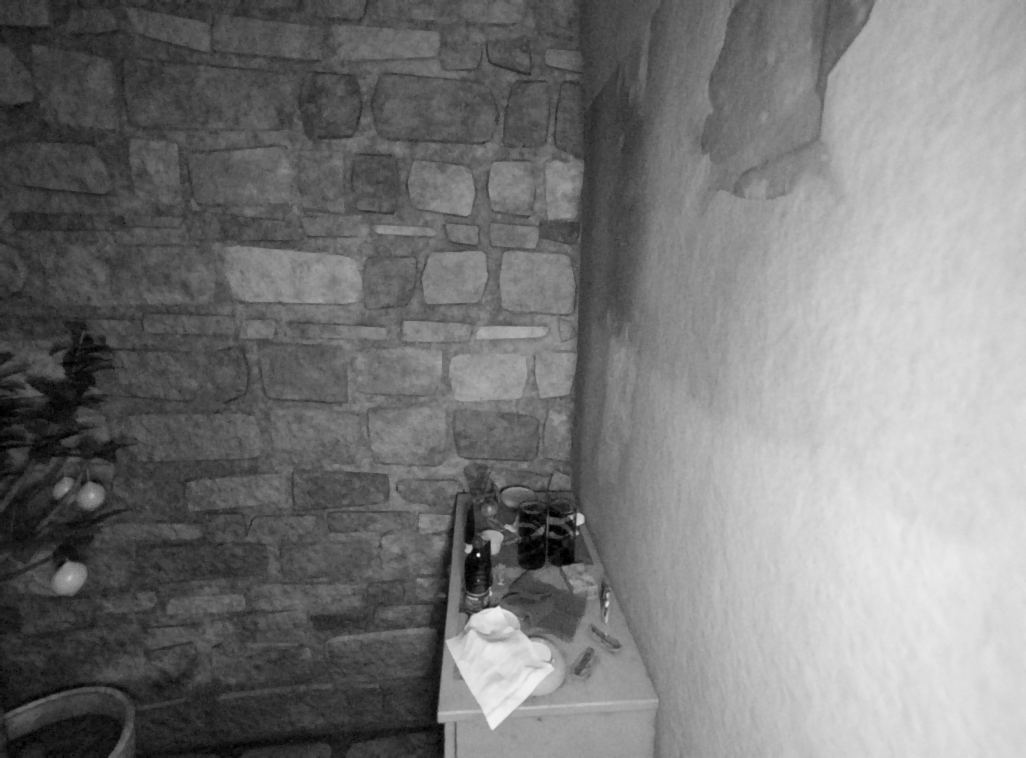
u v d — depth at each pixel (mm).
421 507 1720
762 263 580
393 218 1555
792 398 523
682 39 814
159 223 1488
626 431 1111
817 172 492
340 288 1564
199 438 1600
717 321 690
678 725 814
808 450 498
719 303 684
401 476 1695
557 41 1513
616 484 1187
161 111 1441
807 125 512
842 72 458
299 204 1522
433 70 1495
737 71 645
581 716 866
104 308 1521
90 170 1444
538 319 1650
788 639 529
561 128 1543
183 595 1694
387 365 1623
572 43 1518
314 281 1552
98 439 1571
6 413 1284
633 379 1064
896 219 397
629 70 1100
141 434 1583
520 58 1499
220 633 1722
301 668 1768
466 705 841
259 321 1559
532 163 1566
